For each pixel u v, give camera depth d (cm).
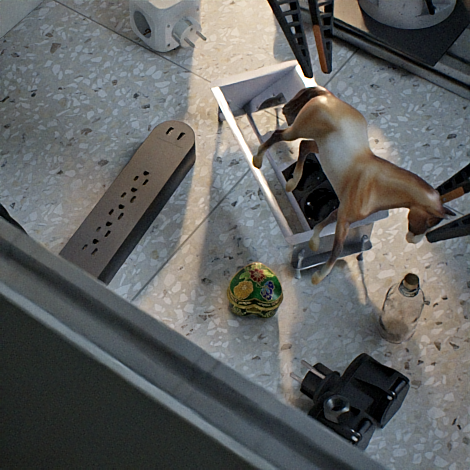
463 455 108.0
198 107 136.9
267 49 142.2
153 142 128.9
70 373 54.5
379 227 124.7
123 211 123.1
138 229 123.4
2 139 135.3
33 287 53.4
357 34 140.8
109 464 60.6
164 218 126.9
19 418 66.1
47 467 69.6
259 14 146.2
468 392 112.0
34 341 54.7
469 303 118.2
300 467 47.2
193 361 50.5
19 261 55.2
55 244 125.5
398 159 130.4
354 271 121.3
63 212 128.1
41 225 127.2
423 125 133.3
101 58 142.7
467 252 122.1
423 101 135.6
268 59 141.2
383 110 135.1
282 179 125.9
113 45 144.0
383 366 107.7
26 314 52.8
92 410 56.2
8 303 53.4
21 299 53.0
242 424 48.6
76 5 148.9
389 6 135.2
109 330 51.8
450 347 115.1
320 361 114.9
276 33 143.9
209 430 48.5
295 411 48.8
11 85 140.7
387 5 135.3
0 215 123.9
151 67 141.3
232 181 129.6
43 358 55.6
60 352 53.4
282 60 140.9
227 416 48.8
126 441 56.0
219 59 141.6
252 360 115.4
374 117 134.5
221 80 129.4
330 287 120.2
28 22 147.4
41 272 54.6
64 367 54.5
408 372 113.6
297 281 120.9
